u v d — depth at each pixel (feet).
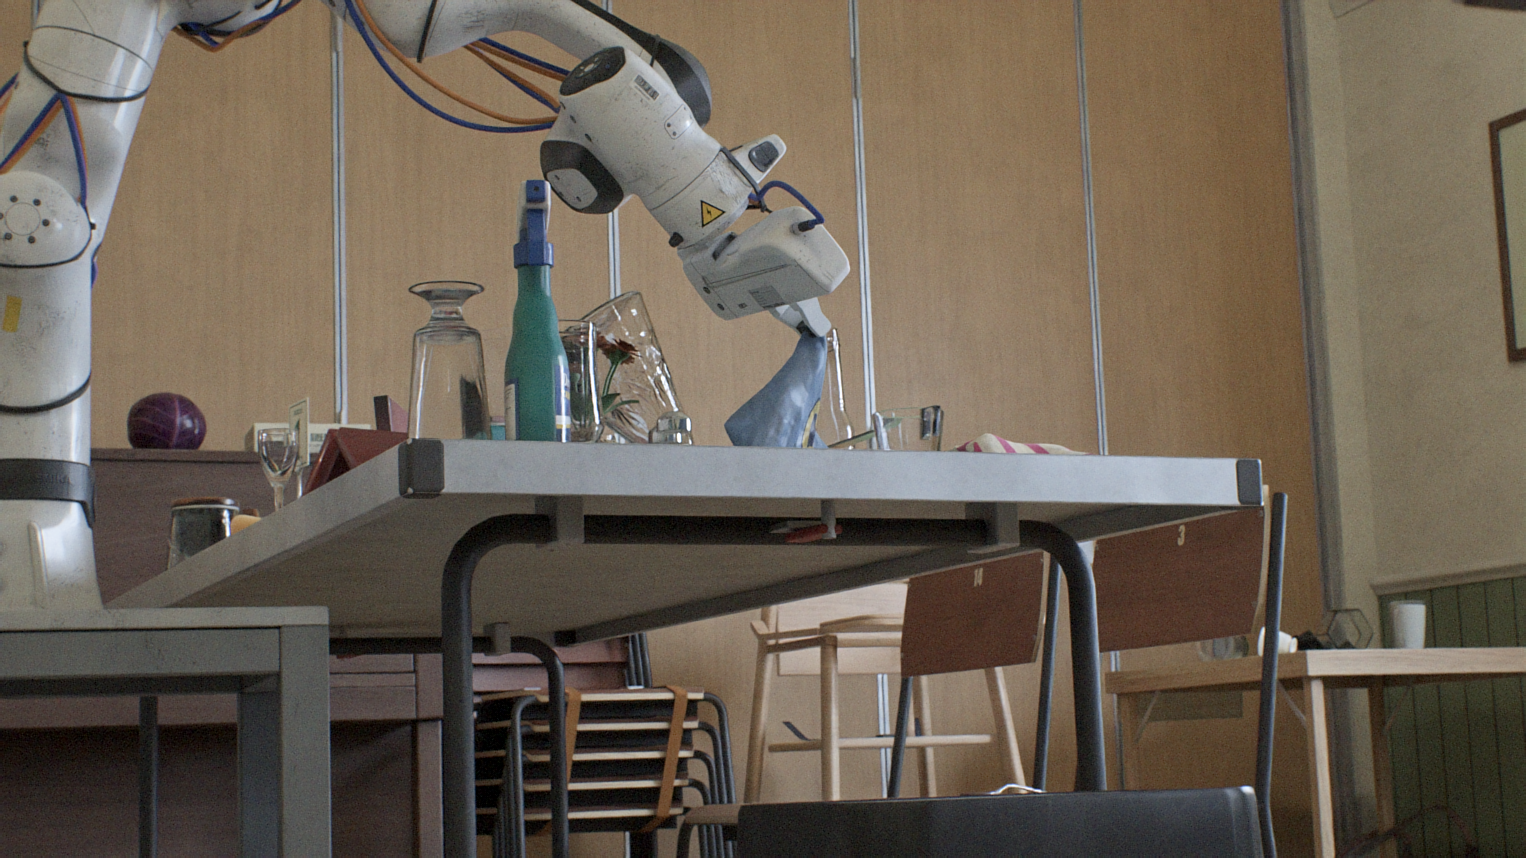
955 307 19.078
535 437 6.283
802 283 6.962
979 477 6.474
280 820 6.405
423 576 8.918
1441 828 19.283
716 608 10.488
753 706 16.610
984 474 6.482
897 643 15.907
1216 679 16.546
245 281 16.827
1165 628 10.156
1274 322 20.294
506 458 5.949
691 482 6.137
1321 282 20.404
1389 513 20.013
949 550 8.529
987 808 5.202
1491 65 18.997
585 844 17.206
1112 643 10.500
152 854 10.712
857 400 18.607
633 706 15.381
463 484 5.895
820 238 6.904
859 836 5.185
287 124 17.116
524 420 6.293
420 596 9.799
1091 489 6.609
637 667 16.671
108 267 16.461
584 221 17.918
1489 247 18.965
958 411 18.949
